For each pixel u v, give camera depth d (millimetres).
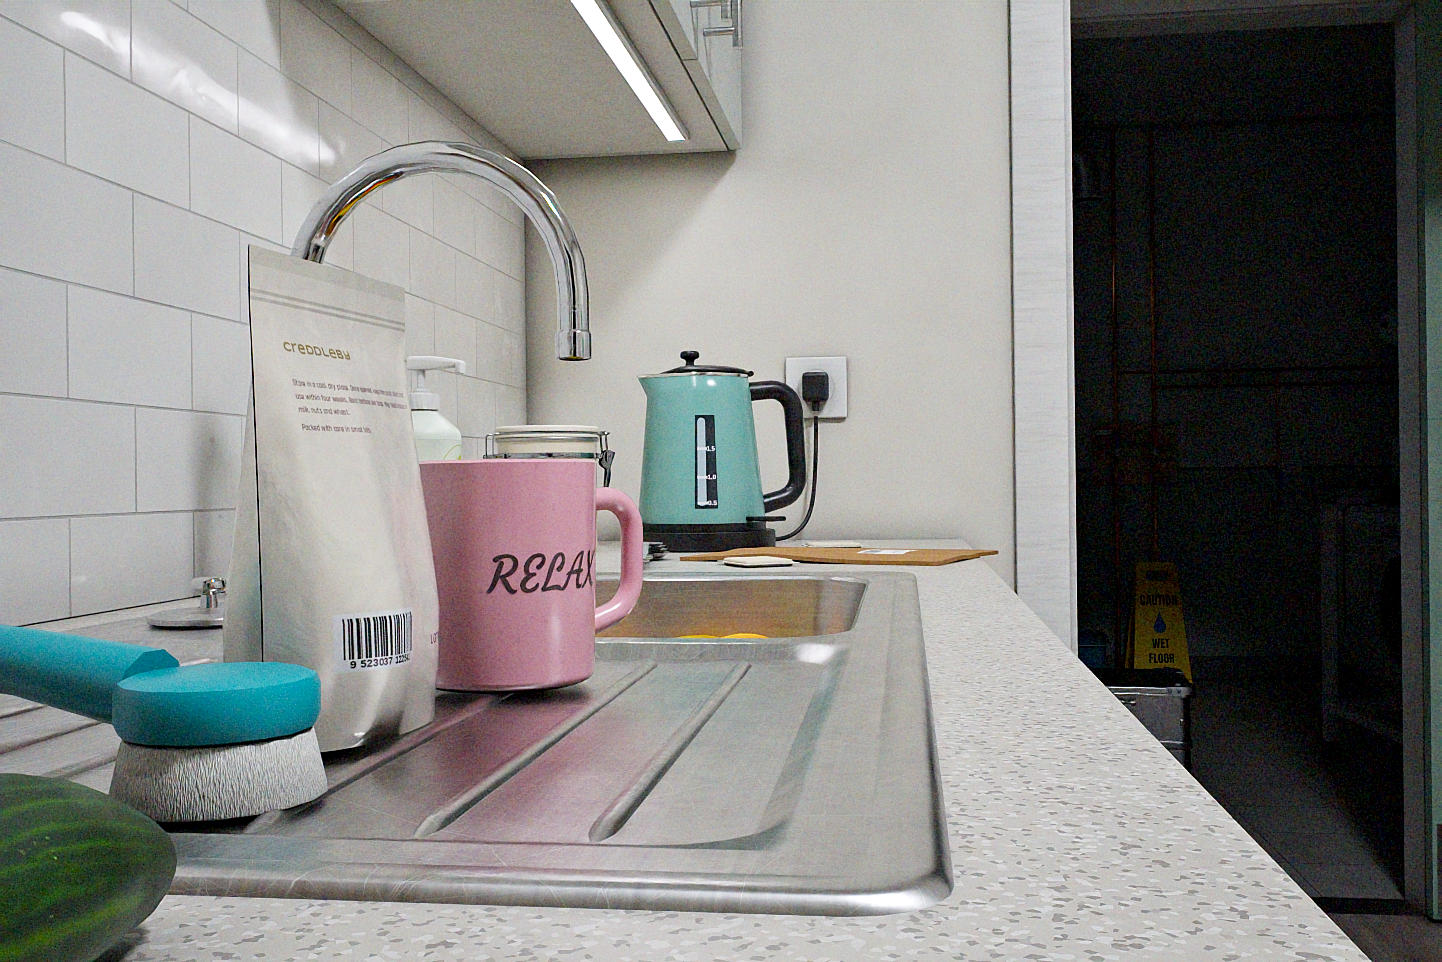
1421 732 2986
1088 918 252
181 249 989
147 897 232
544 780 392
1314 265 6383
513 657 536
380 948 240
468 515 535
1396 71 3091
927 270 1822
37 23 826
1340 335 6368
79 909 205
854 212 1835
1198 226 6455
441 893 267
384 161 929
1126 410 6502
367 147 1336
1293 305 6396
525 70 1475
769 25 1851
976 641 679
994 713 472
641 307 1876
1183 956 232
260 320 419
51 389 836
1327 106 6194
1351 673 6357
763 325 1852
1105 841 305
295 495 420
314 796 362
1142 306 6491
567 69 1473
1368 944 2805
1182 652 6102
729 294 1859
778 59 1849
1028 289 1793
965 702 496
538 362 1896
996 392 1810
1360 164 6355
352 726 428
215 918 258
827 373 1831
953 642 676
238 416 1071
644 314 1875
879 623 747
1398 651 5460
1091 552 6524
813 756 391
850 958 233
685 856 288
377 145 1362
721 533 1549
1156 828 316
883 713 460
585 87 1541
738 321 1857
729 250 1859
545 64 1454
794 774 378
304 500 422
